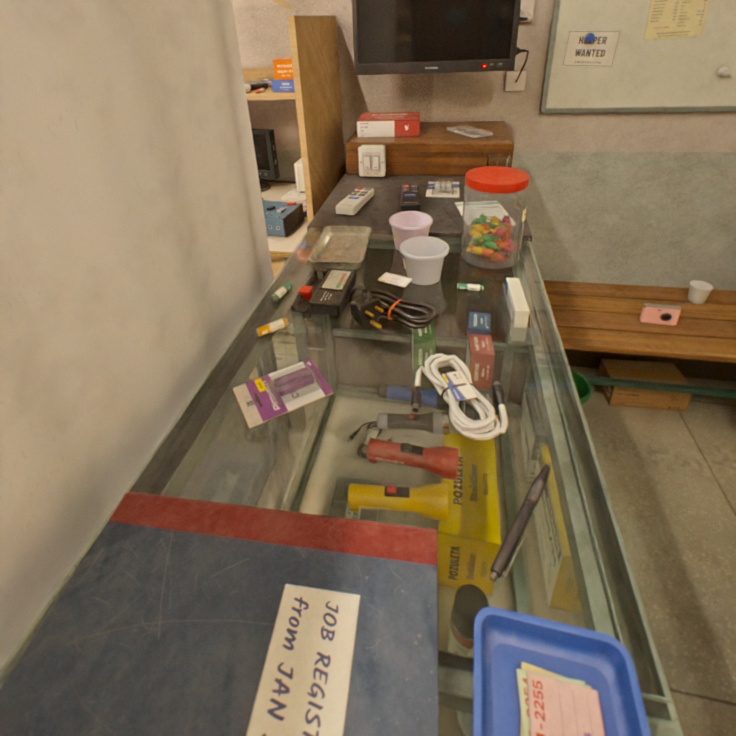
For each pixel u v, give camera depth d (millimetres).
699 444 1534
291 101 1639
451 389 541
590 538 420
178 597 360
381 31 1280
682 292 1578
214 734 290
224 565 380
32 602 466
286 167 1760
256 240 975
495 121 1516
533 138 1526
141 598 361
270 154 1568
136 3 562
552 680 316
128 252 561
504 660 330
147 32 588
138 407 606
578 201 1589
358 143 1351
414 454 747
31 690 314
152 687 312
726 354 1291
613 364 1757
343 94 1590
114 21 520
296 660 321
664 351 1315
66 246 481
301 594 358
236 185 835
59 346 483
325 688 307
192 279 714
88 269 511
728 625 1086
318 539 395
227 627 341
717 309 1481
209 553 390
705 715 951
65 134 467
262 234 994
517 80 1418
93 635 340
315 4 1478
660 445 1538
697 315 1458
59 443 487
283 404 563
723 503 1350
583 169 1538
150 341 611
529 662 329
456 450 741
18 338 436
